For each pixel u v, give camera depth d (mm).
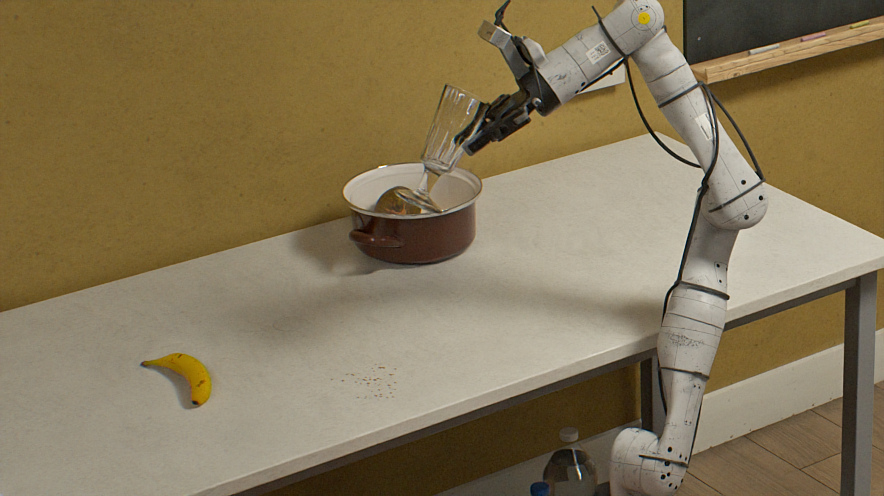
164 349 3393
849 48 4571
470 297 3581
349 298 3569
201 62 3616
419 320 3501
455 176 3806
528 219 3872
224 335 3440
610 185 4019
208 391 3237
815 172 4620
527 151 4110
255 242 3762
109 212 3593
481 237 3798
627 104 4231
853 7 4527
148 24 3534
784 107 4503
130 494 3000
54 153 3498
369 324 3485
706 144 3364
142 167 3606
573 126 4162
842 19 4517
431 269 3676
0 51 3388
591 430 4436
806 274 3685
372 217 3646
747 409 4690
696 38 4278
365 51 3813
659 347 3392
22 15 3393
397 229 3639
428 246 3662
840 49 4555
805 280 3663
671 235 3821
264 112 3721
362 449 3222
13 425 3168
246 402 3243
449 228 3671
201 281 3617
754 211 3390
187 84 3612
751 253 3758
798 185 4600
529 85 3294
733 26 4330
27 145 3464
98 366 3338
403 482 4164
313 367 3348
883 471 4576
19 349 3385
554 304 3563
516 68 3300
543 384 3356
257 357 3375
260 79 3697
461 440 4224
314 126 3794
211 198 3707
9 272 3512
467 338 3446
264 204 3778
